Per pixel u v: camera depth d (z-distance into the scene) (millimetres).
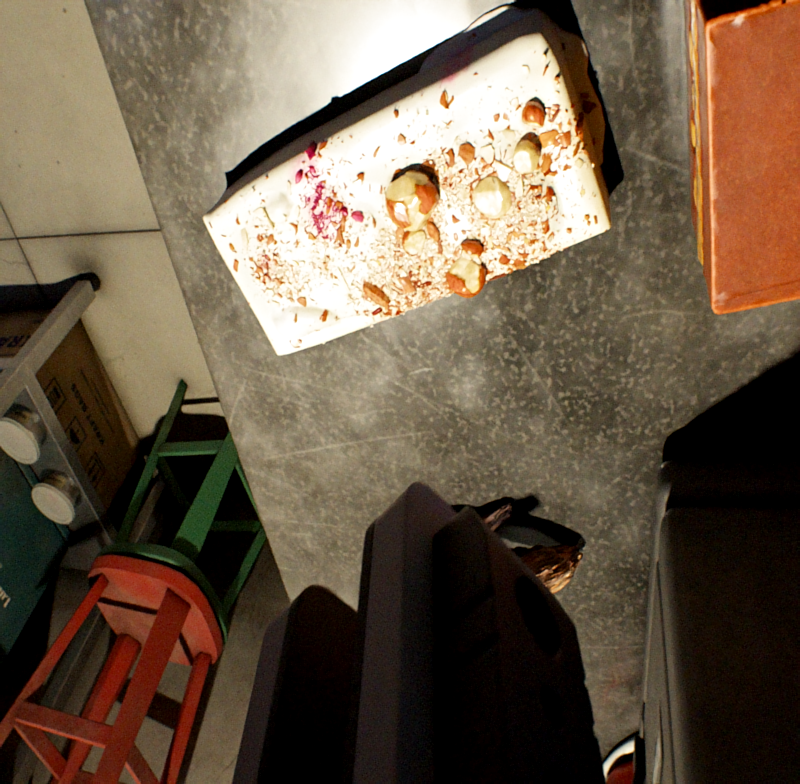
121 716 1034
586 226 151
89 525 1517
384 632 55
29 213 1418
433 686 52
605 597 249
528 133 141
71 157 1310
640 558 233
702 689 147
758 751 135
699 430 195
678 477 188
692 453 201
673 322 177
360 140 151
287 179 161
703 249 138
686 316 175
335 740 66
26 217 1427
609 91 147
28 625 1596
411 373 208
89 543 1564
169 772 1185
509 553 61
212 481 1354
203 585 1256
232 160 179
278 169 162
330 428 231
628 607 250
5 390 1226
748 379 181
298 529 269
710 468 187
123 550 1247
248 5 155
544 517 232
